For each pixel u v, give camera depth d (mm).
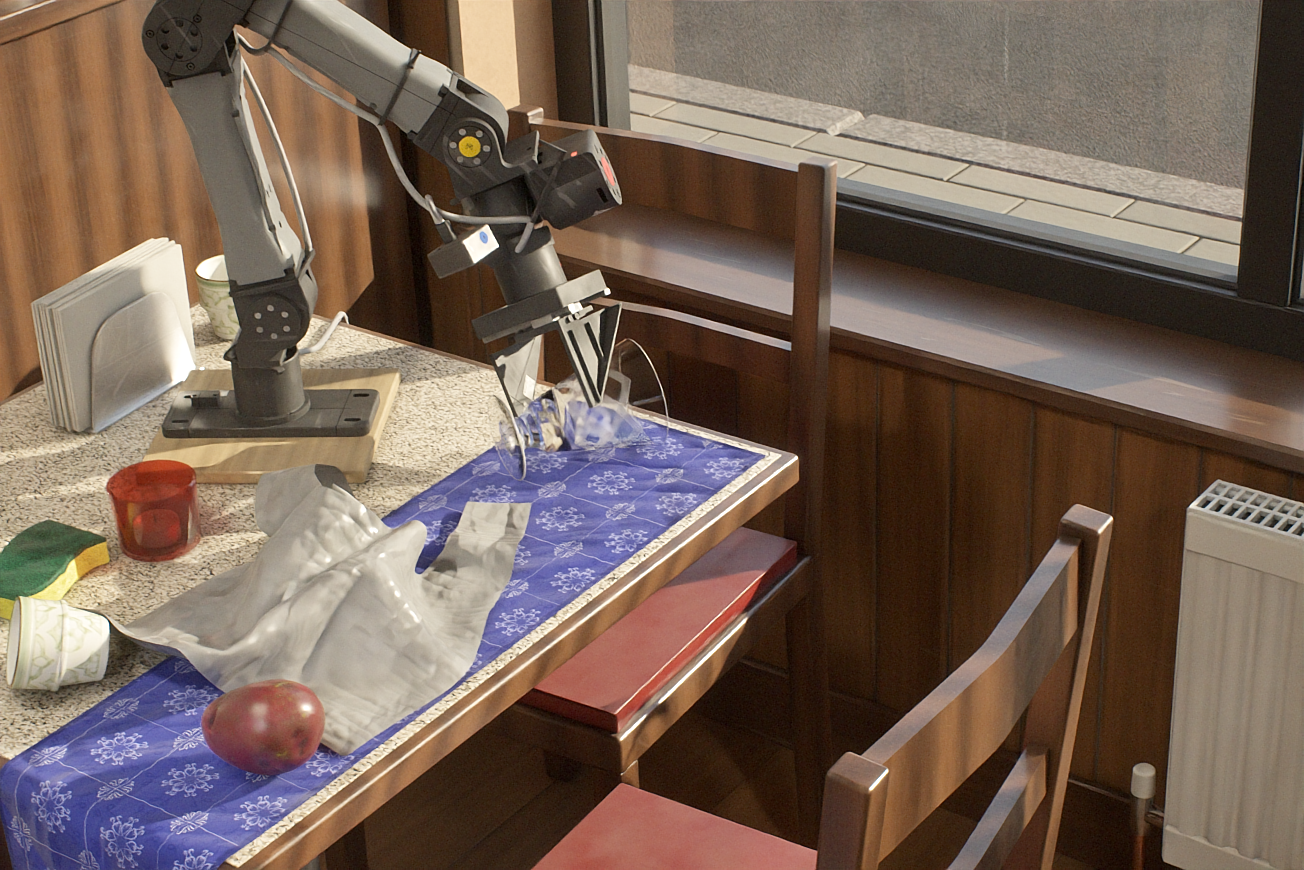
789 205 2391
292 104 2725
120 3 2483
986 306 2653
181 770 1703
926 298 2679
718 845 2046
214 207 2040
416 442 2131
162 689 1797
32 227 2463
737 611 2404
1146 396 2444
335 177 2814
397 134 2884
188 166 2619
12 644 1817
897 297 2685
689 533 1969
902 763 1511
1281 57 2377
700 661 2344
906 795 1528
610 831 2070
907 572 2730
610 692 2259
